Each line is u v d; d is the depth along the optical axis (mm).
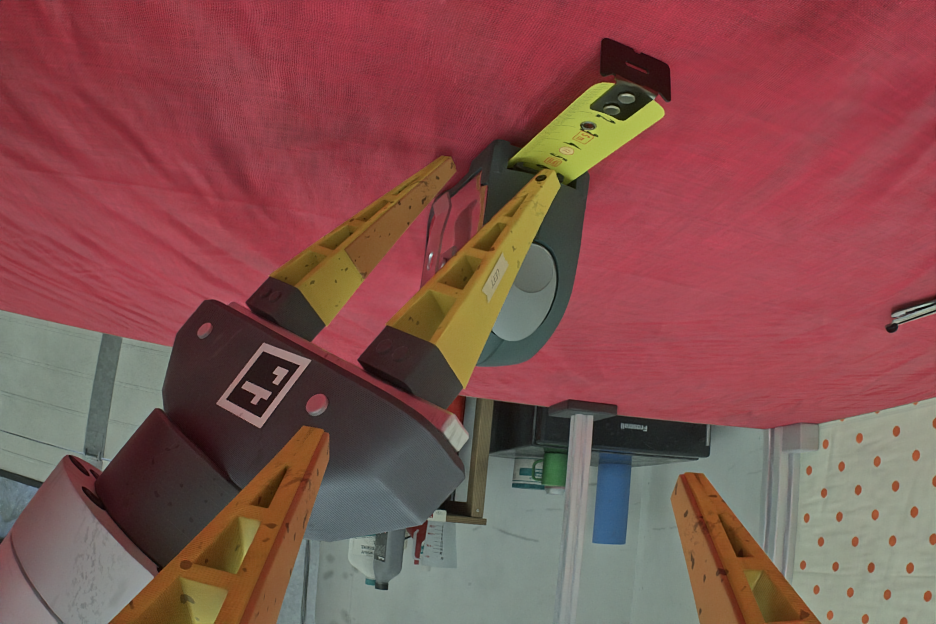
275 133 229
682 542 104
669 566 2113
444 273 178
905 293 316
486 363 235
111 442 1851
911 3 127
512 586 2179
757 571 87
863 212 238
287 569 85
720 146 211
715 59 168
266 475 94
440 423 145
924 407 601
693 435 1838
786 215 252
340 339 534
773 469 799
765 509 795
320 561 2013
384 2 160
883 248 267
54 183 275
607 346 478
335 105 210
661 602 2098
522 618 2155
